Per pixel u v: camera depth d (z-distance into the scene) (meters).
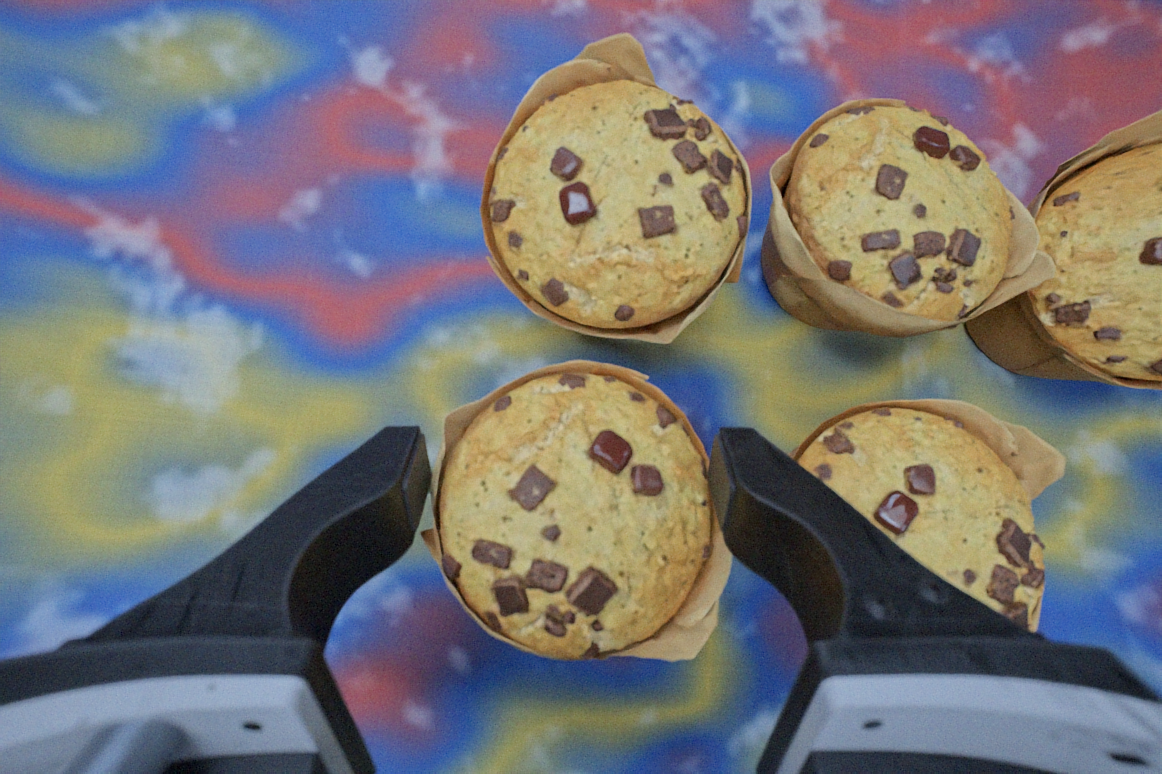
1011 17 0.253
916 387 0.222
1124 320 0.175
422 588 0.191
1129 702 0.084
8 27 0.204
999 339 0.210
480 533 0.139
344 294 0.203
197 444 0.190
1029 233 0.180
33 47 0.204
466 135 0.217
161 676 0.083
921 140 0.166
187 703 0.080
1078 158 0.190
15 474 0.183
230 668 0.084
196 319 0.196
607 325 0.165
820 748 0.088
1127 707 0.084
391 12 0.221
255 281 0.200
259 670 0.084
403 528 0.138
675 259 0.156
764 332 0.218
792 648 0.202
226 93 0.209
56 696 0.082
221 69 0.210
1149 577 0.220
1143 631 0.217
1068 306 0.180
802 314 0.207
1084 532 0.220
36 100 0.202
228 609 0.102
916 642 0.088
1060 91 0.250
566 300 0.160
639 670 0.195
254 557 0.112
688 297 0.163
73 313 0.192
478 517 0.139
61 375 0.189
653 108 0.162
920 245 0.159
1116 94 0.251
